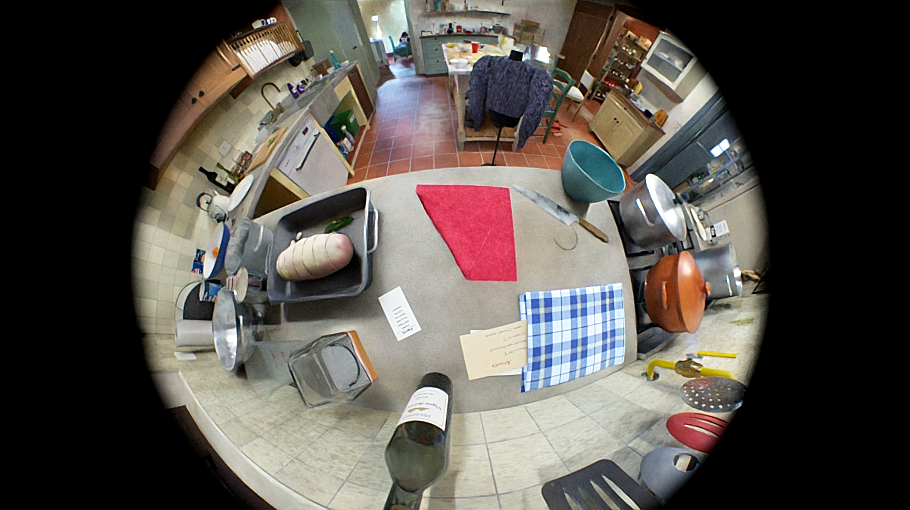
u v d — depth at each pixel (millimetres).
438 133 1670
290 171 732
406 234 379
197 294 247
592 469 53
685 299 173
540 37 1211
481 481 109
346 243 321
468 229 371
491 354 308
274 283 317
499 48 1015
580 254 352
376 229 315
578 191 325
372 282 356
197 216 330
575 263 348
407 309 339
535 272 347
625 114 977
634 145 1086
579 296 322
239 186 512
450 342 320
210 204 373
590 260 348
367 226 318
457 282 349
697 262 291
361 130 1660
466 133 1396
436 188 404
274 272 322
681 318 176
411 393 295
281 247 353
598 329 302
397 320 334
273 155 556
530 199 389
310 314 341
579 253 353
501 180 408
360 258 368
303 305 347
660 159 949
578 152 338
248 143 592
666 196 226
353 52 1053
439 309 337
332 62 968
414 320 333
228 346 239
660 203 232
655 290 261
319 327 333
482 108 868
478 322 328
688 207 389
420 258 364
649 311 284
